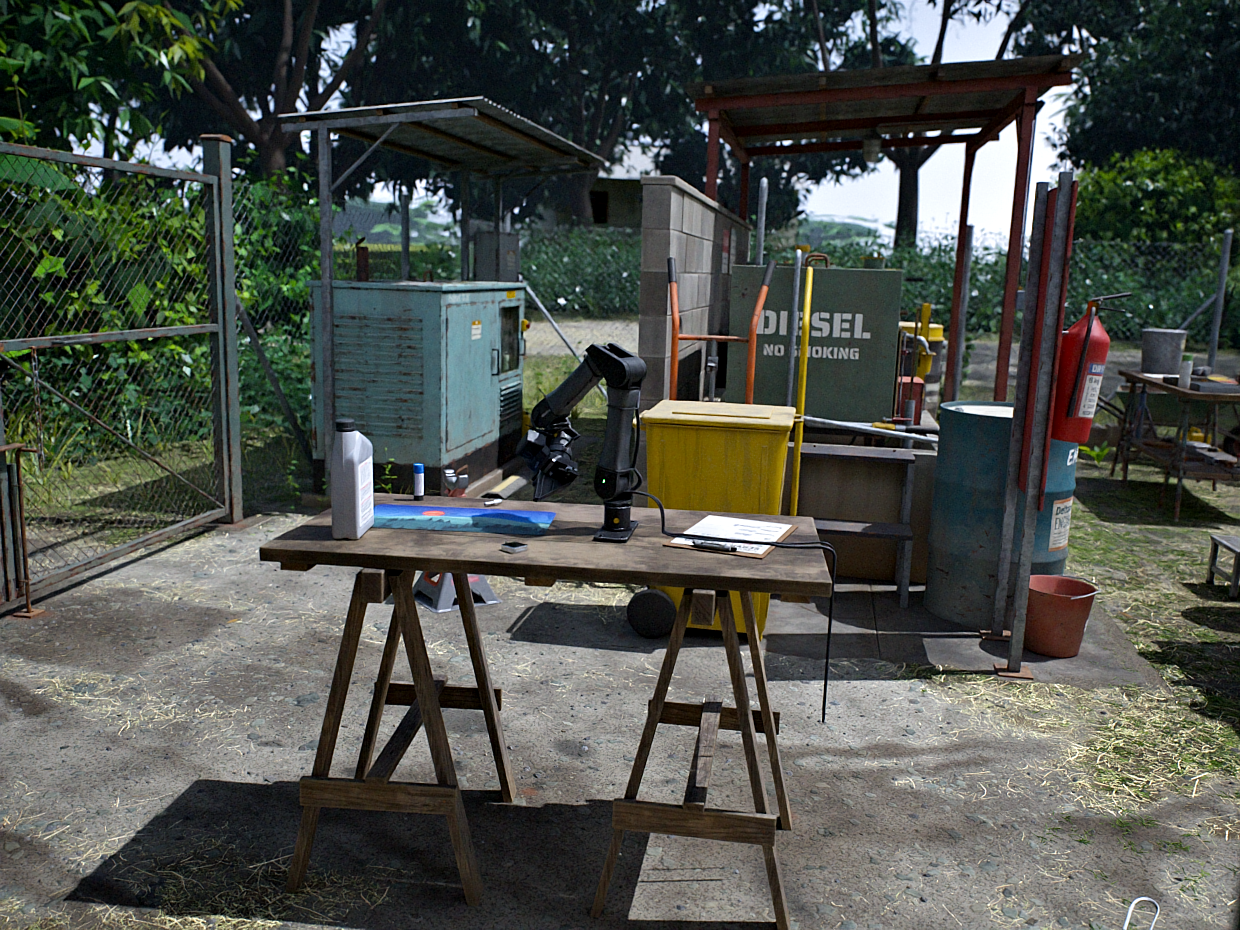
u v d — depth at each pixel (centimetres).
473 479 654.0
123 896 236.6
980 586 433.9
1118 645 421.5
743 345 527.0
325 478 605.1
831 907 241.4
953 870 258.1
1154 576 525.1
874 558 499.4
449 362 597.3
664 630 408.5
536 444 244.0
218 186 532.5
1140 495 726.2
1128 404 768.8
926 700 361.5
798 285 511.0
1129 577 521.8
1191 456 703.4
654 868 254.7
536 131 674.0
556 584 478.9
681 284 540.0
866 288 511.4
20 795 278.7
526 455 247.2
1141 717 353.3
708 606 213.8
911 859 262.4
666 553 229.7
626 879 249.7
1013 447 411.5
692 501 399.8
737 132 828.2
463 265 805.9
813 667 387.6
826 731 334.3
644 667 382.8
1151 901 247.6
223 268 539.8
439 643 399.9
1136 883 255.2
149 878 243.2
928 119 801.1
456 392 612.1
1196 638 434.6
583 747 316.5
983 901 245.7
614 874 251.6
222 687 352.6
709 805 285.6
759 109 786.4
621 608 448.2
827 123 814.9
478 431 656.8
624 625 425.5
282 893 239.7
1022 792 298.7
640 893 244.3
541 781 295.7
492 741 280.6
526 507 268.7
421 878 247.3
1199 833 279.5
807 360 522.5
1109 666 398.0
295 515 590.4
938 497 448.8
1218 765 319.3
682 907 238.9
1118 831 279.2
